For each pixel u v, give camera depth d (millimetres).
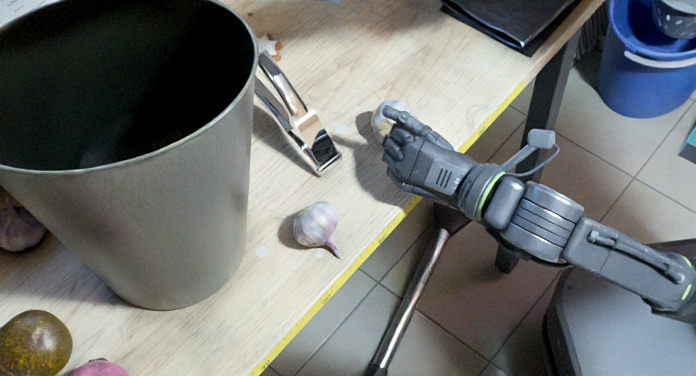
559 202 885
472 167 942
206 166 748
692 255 1669
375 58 1132
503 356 1831
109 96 892
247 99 744
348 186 1024
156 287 886
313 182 1028
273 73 984
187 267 868
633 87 2061
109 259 827
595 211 2019
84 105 884
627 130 2144
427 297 1912
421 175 948
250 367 904
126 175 701
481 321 1877
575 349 1572
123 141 928
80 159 922
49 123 865
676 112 2170
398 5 1183
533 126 1491
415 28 1159
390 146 971
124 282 878
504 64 1119
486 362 1825
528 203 898
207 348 917
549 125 1479
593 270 919
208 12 794
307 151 1020
